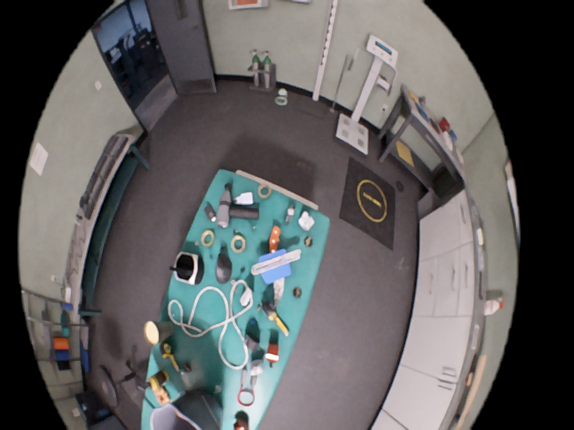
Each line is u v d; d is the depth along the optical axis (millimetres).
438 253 870
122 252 1277
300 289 676
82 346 818
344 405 978
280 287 669
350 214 1344
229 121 1616
